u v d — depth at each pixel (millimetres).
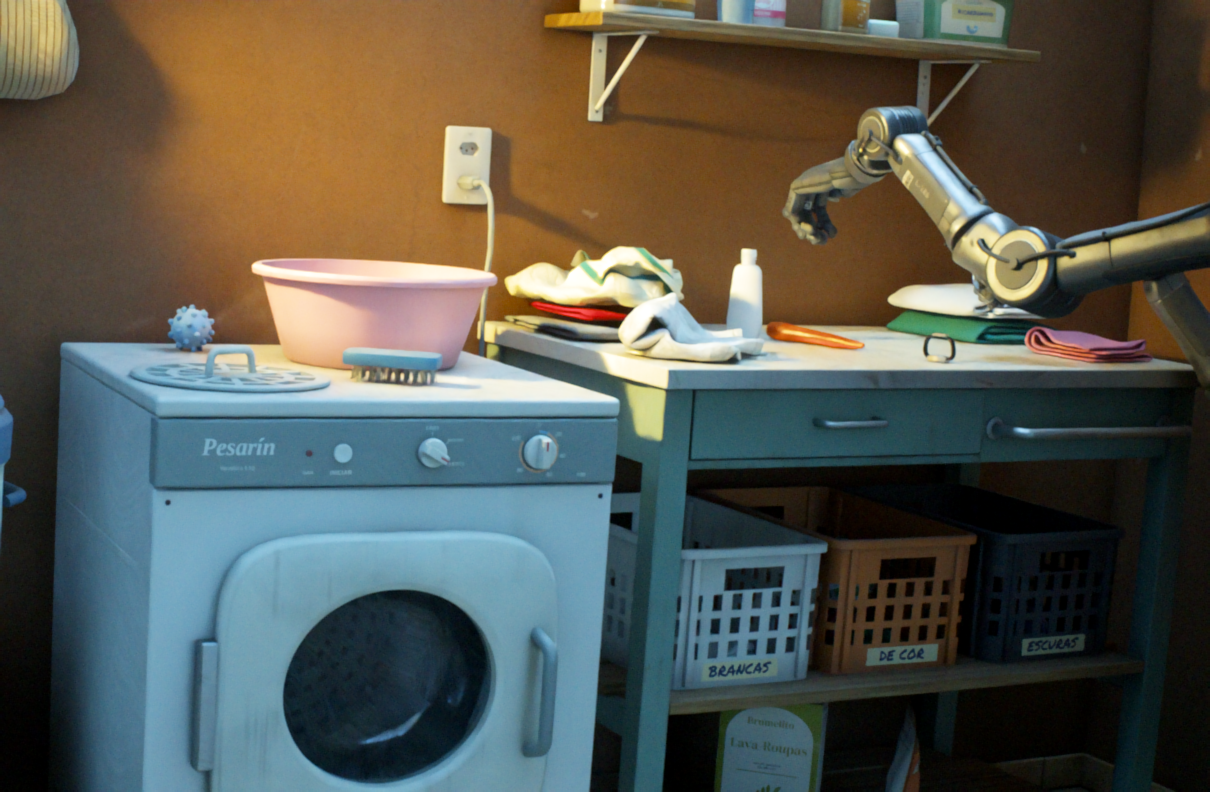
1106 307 3605
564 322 2958
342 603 2417
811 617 2842
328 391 2474
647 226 3232
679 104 3227
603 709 2789
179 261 2956
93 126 2885
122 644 2502
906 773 2957
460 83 3084
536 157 3146
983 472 3544
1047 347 3055
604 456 2542
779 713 3003
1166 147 3535
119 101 2895
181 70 2922
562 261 3184
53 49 2772
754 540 2986
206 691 2382
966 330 3177
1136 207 3605
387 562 2425
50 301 2893
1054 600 2992
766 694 2756
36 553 2931
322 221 3029
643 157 3215
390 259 3077
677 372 2604
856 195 3373
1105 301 3603
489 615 2476
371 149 3044
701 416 2656
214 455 2374
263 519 2407
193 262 2964
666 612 2674
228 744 2388
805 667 2845
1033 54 3249
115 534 2542
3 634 2927
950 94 3320
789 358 2798
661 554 2660
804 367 2690
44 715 2965
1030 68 3478
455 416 2471
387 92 3042
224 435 2375
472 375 2712
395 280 2630
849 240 3378
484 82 3098
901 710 3543
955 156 3439
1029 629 3027
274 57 2971
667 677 2687
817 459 2739
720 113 3257
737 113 3268
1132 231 2352
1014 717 3644
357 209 3048
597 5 3015
